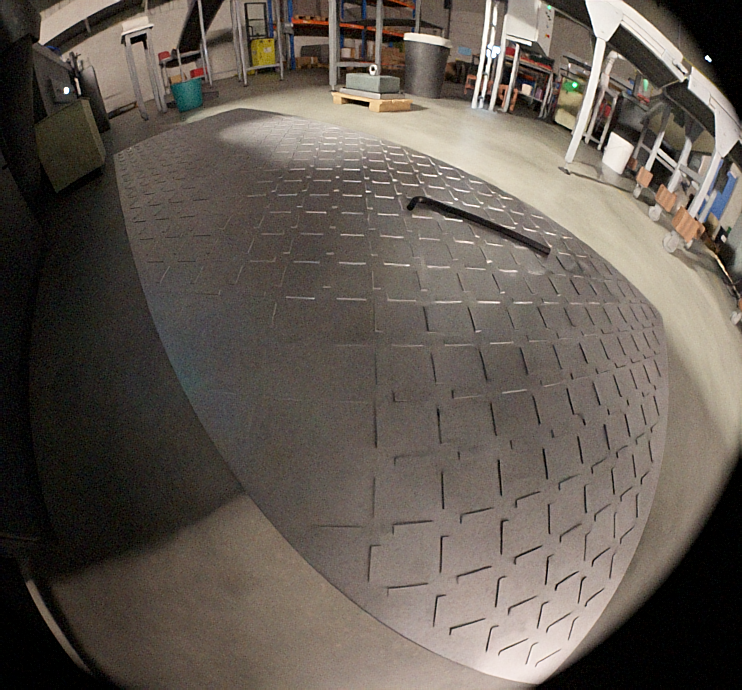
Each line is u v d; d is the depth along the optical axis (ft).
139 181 1.378
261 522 0.615
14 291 0.911
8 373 0.629
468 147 2.814
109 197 2.187
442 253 0.829
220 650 0.228
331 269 0.785
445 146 2.737
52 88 2.167
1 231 0.857
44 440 0.648
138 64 12.600
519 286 0.727
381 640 0.291
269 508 0.381
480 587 0.221
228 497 0.664
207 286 0.751
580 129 2.170
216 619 0.334
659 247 1.682
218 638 0.271
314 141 1.582
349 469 0.434
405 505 0.377
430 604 0.220
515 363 0.555
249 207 1.033
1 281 0.788
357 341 0.620
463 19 18.715
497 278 0.746
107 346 1.029
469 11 17.360
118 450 0.716
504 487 0.362
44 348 0.982
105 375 0.927
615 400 0.418
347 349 0.611
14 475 0.349
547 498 0.318
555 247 0.871
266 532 0.592
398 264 0.792
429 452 0.444
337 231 0.907
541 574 0.190
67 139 2.038
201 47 12.616
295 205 1.028
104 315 1.155
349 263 0.801
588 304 0.661
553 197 2.064
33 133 1.298
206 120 2.403
